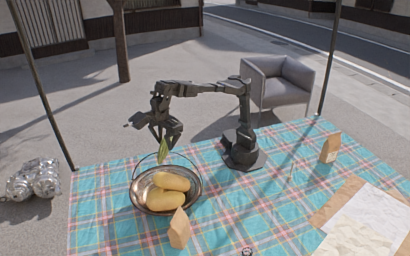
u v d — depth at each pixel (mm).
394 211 858
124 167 1164
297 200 964
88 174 1118
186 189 866
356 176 1054
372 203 907
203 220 901
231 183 1065
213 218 908
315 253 750
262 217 902
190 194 912
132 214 923
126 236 835
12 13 712
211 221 896
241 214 920
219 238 830
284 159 1190
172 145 797
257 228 860
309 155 1208
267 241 810
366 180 1029
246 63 3005
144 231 856
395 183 995
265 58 3187
